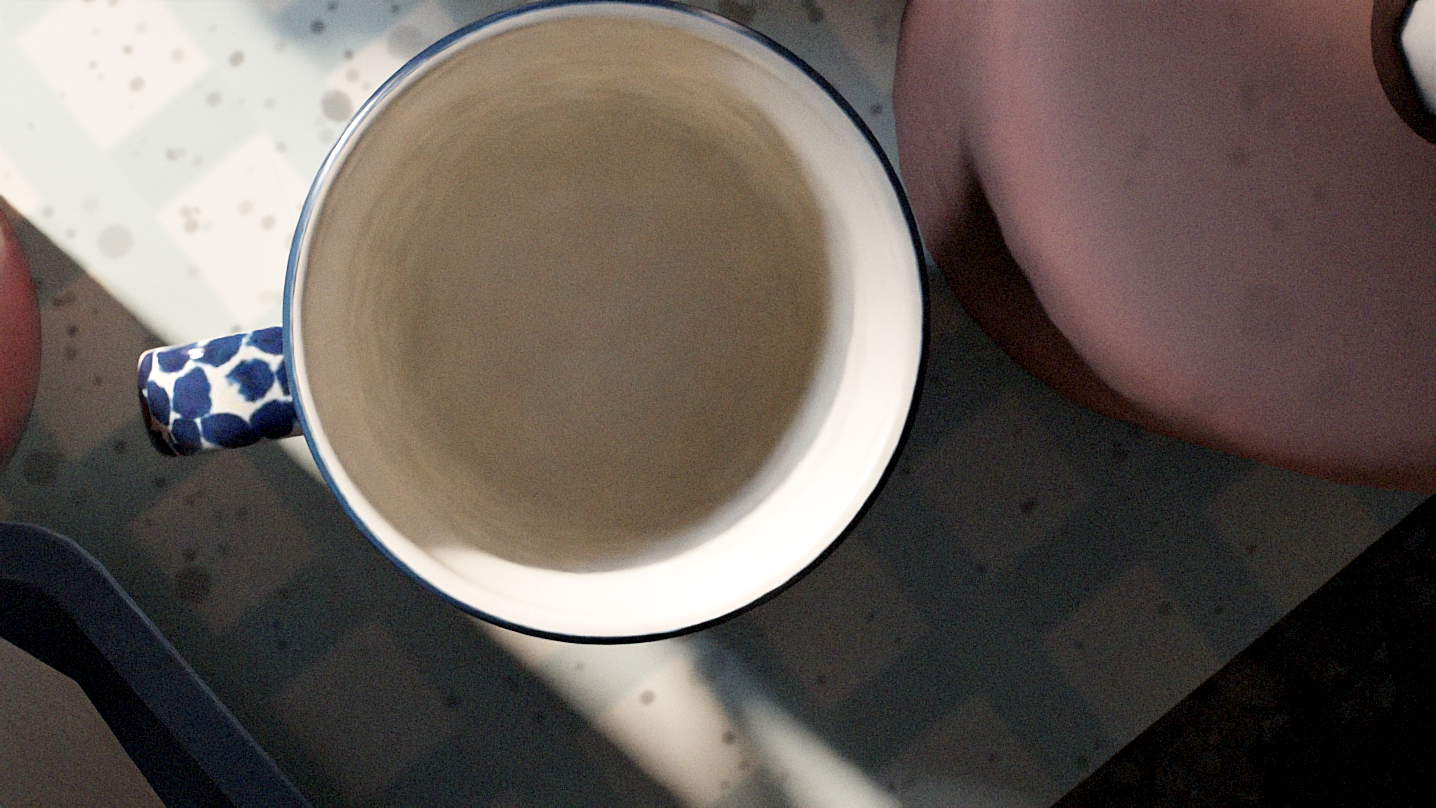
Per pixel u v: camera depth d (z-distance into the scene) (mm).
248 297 409
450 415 394
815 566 332
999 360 418
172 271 408
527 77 344
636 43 332
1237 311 304
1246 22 298
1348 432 308
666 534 367
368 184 331
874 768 420
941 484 418
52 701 93
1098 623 421
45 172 406
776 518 340
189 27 407
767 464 371
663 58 335
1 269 383
